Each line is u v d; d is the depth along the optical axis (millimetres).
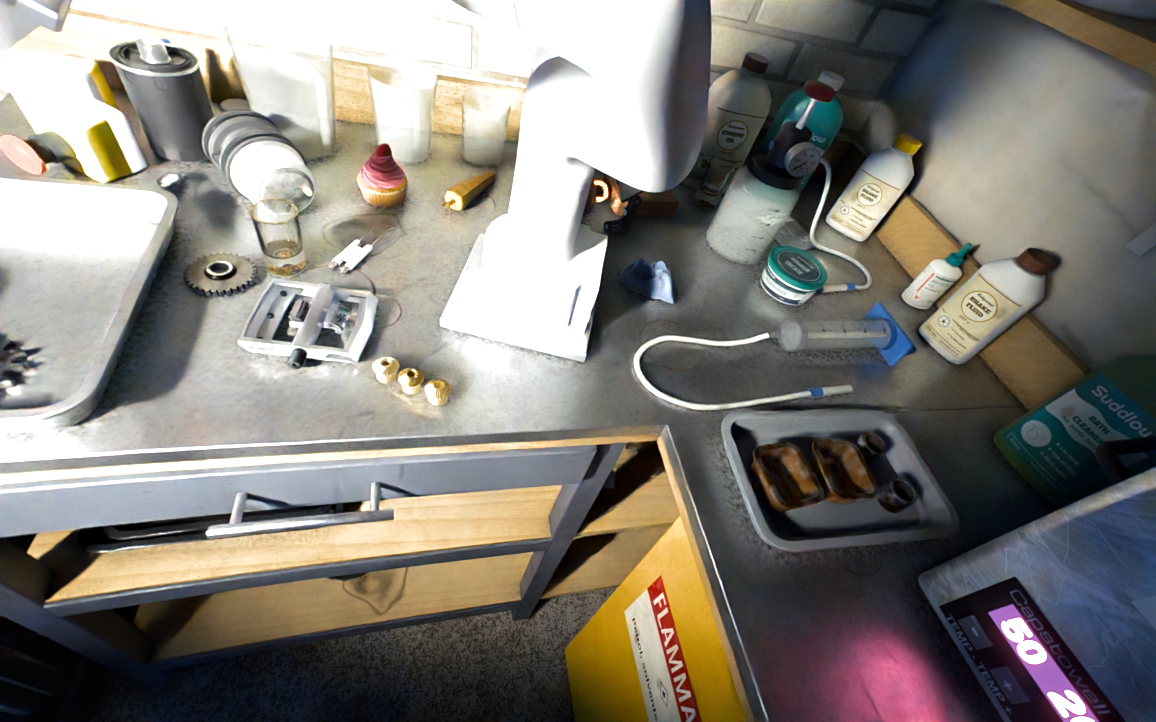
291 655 1098
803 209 1048
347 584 1072
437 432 534
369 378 556
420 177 811
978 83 897
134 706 1003
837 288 871
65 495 495
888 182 928
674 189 975
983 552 476
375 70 816
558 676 1186
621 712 826
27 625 708
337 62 800
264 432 491
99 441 454
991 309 759
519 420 567
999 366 828
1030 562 441
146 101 633
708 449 602
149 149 706
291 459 512
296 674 1081
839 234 1015
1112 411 606
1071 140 774
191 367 517
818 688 461
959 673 501
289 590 1042
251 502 572
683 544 636
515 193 557
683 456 587
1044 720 437
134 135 647
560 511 825
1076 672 416
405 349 592
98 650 827
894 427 659
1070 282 772
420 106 871
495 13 302
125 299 503
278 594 1034
